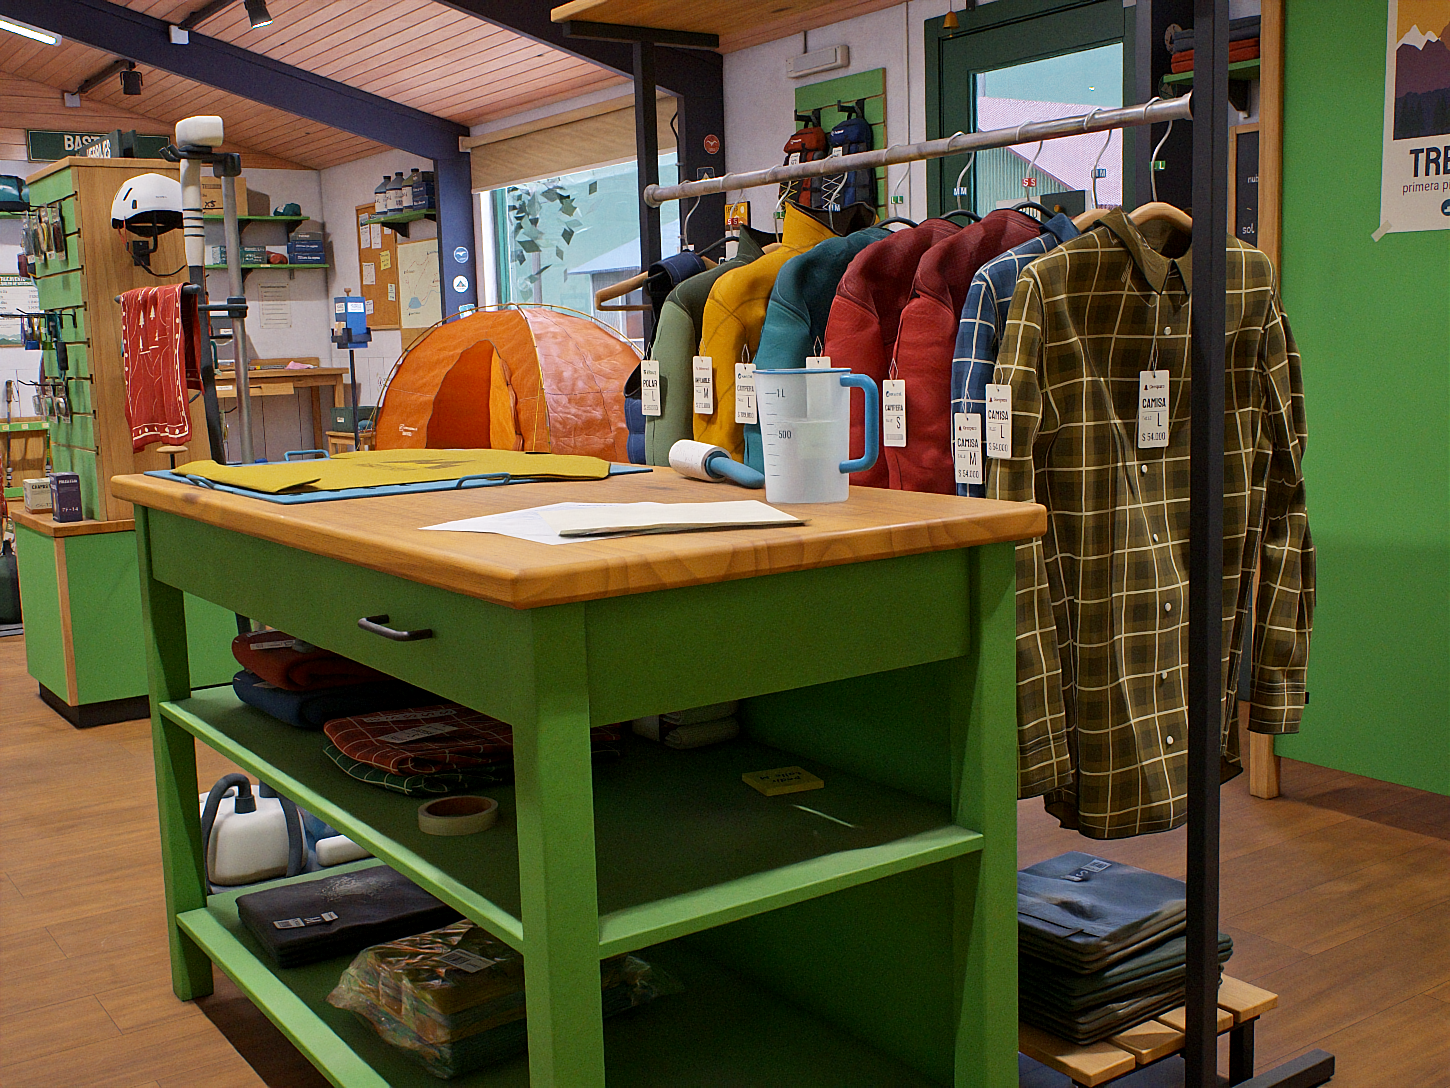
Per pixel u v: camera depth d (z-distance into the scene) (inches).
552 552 56.51
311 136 374.55
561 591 53.46
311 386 414.01
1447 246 117.05
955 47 214.34
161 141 388.05
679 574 56.16
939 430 78.22
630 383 103.51
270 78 312.82
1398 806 131.89
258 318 406.52
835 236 94.69
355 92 322.69
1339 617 127.81
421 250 362.86
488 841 68.64
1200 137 73.02
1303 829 126.79
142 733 170.61
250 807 112.35
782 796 73.88
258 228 404.38
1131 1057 77.38
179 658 98.00
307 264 401.77
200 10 286.90
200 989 100.71
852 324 82.42
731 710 83.60
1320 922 107.35
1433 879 114.77
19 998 101.55
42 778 153.84
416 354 311.83
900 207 226.83
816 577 61.72
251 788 118.51
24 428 370.24
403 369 315.28
